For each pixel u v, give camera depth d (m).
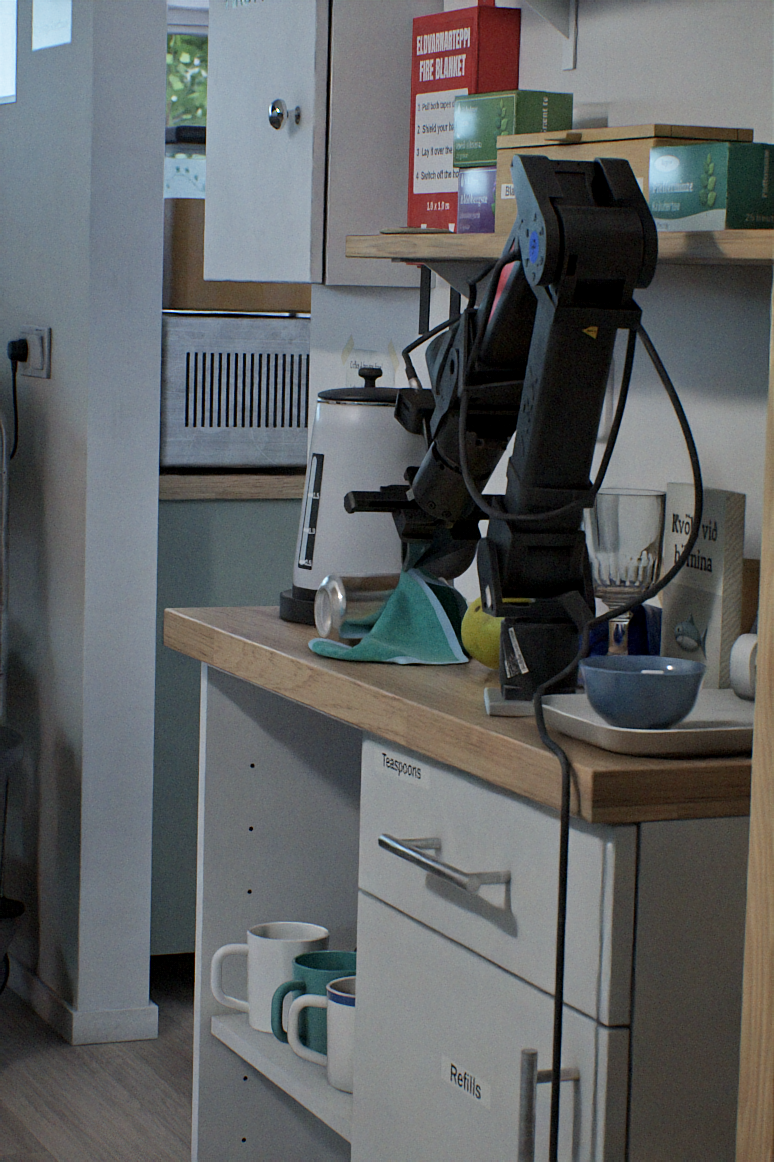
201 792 2.762
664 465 2.604
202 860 2.763
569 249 1.980
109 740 4.410
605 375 2.047
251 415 4.596
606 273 1.995
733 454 2.485
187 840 4.630
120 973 4.461
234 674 2.548
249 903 2.786
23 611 4.701
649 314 2.626
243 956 2.790
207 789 2.755
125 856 4.442
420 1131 2.216
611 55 2.689
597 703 1.985
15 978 4.742
